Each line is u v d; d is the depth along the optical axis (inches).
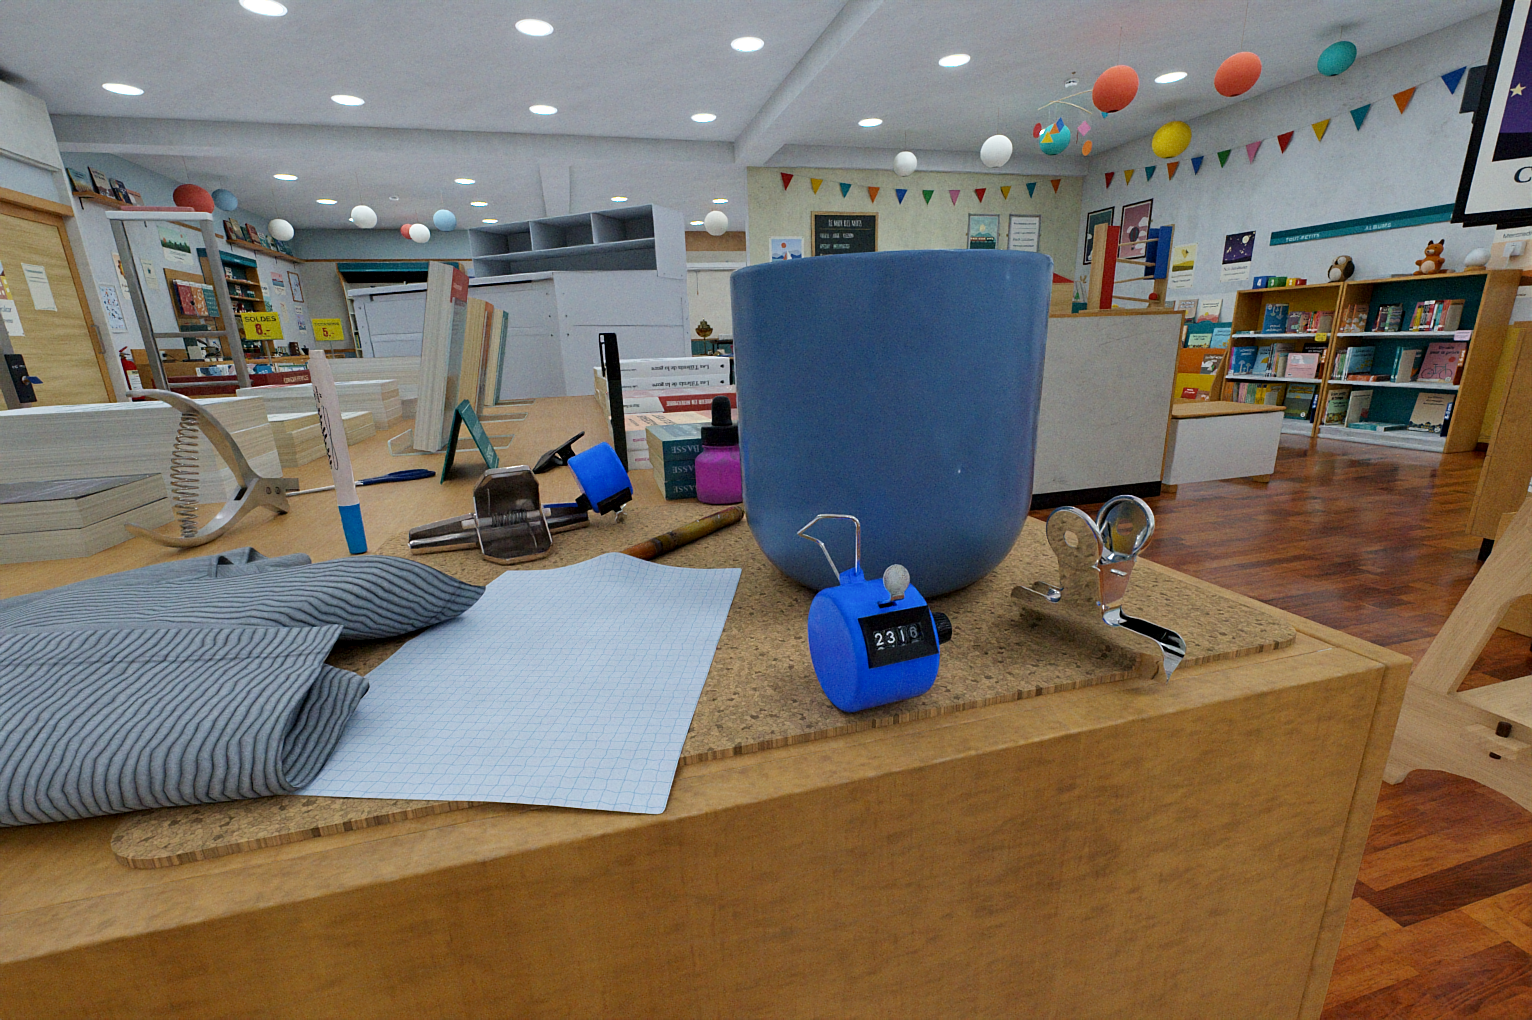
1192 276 268.12
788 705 9.91
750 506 13.68
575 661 11.48
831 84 189.99
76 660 9.17
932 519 11.75
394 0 151.95
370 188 325.66
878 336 10.89
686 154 266.52
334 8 154.53
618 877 7.85
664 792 8.18
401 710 10.11
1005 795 9.19
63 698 8.50
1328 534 120.14
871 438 11.39
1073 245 325.95
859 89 217.32
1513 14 72.39
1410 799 53.68
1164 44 190.77
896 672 8.96
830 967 9.14
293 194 332.28
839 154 282.32
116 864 7.44
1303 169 224.64
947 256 10.51
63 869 7.39
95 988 6.55
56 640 9.52
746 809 8.09
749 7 160.95
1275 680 10.36
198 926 6.67
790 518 12.57
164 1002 6.77
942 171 297.75
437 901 7.30
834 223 291.89
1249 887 11.28
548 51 181.10
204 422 20.37
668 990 8.49
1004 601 13.43
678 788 8.35
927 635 9.08
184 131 223.65
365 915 7.12
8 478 23.86
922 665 9.09
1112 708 9.75
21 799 7.56
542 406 61.97
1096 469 144.62
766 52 186.65
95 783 7.66
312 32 165.68
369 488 27.48
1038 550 16.44
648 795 8.13
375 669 11.45
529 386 77.16
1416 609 88.26
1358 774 11.34
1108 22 175.68
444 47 176.49
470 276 455.57
